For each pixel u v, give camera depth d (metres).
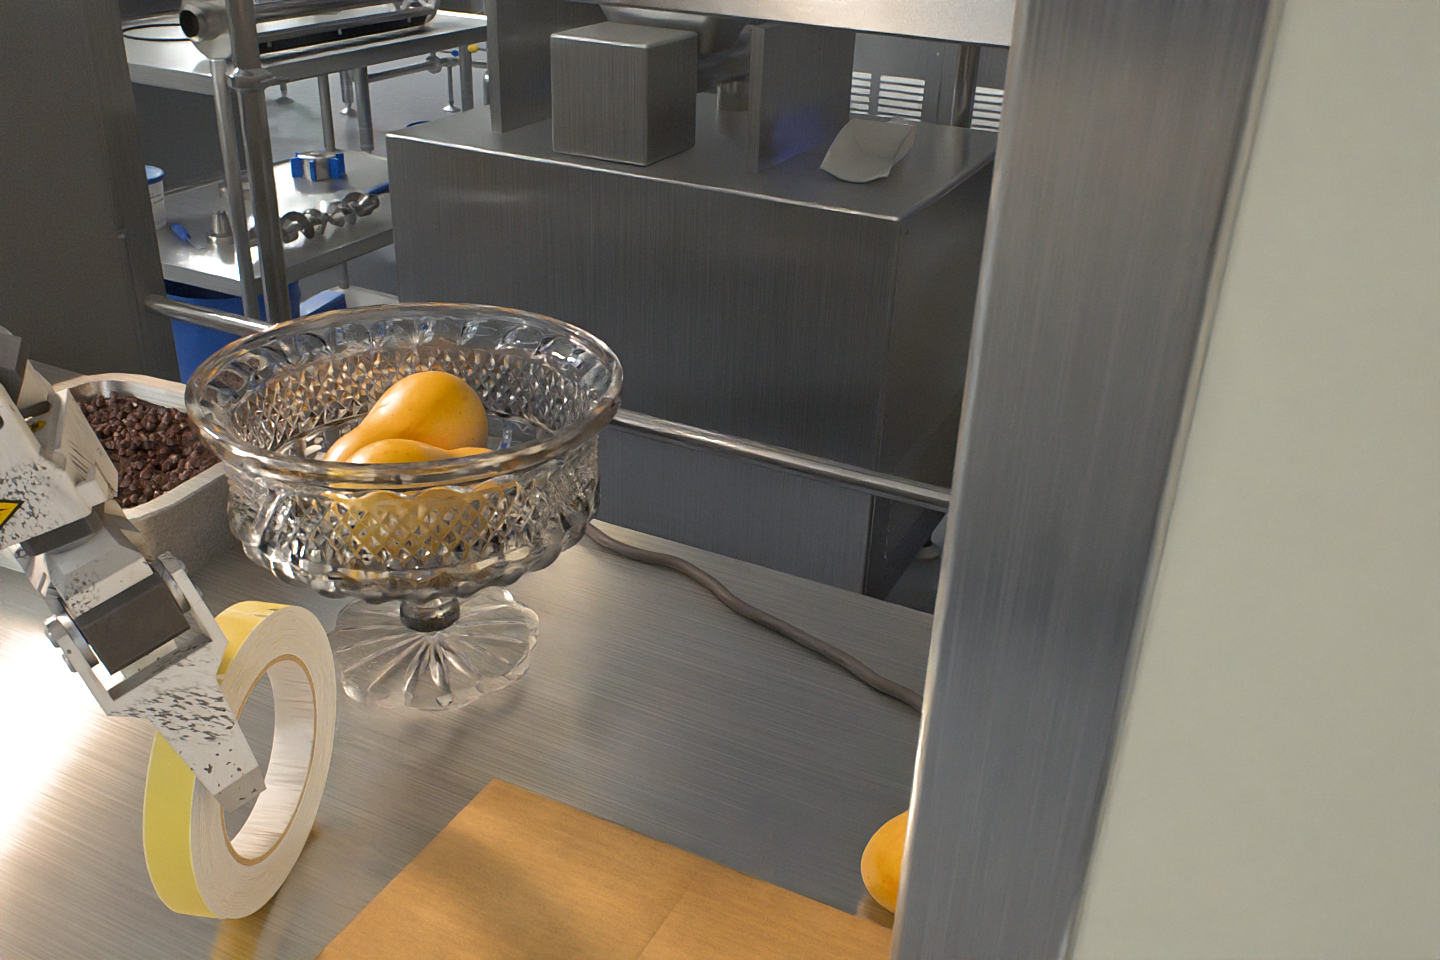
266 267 1.918
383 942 0.498
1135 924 0.161
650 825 0.568
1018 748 0.156
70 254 1.197
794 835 0.566
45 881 0.525
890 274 1.710
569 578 0.747
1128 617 0.142
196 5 2.126
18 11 1.096
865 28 1.201
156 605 0.420
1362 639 0.134
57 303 1.196
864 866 0.521
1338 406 0.126
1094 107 0.123
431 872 0.532
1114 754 0.152
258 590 0.722
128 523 0.443
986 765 0.159
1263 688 0.141
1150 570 0.140
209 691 0.433
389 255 3.989
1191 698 0.145
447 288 2.052
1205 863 0.153
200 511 0.714
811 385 1.830
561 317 1.976
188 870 0.453
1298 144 0.118
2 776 0.579
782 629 0.700
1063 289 0.131
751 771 0.602
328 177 2.825
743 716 0.639
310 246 2.399
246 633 0.478
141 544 0.439
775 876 0.543
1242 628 0.139
